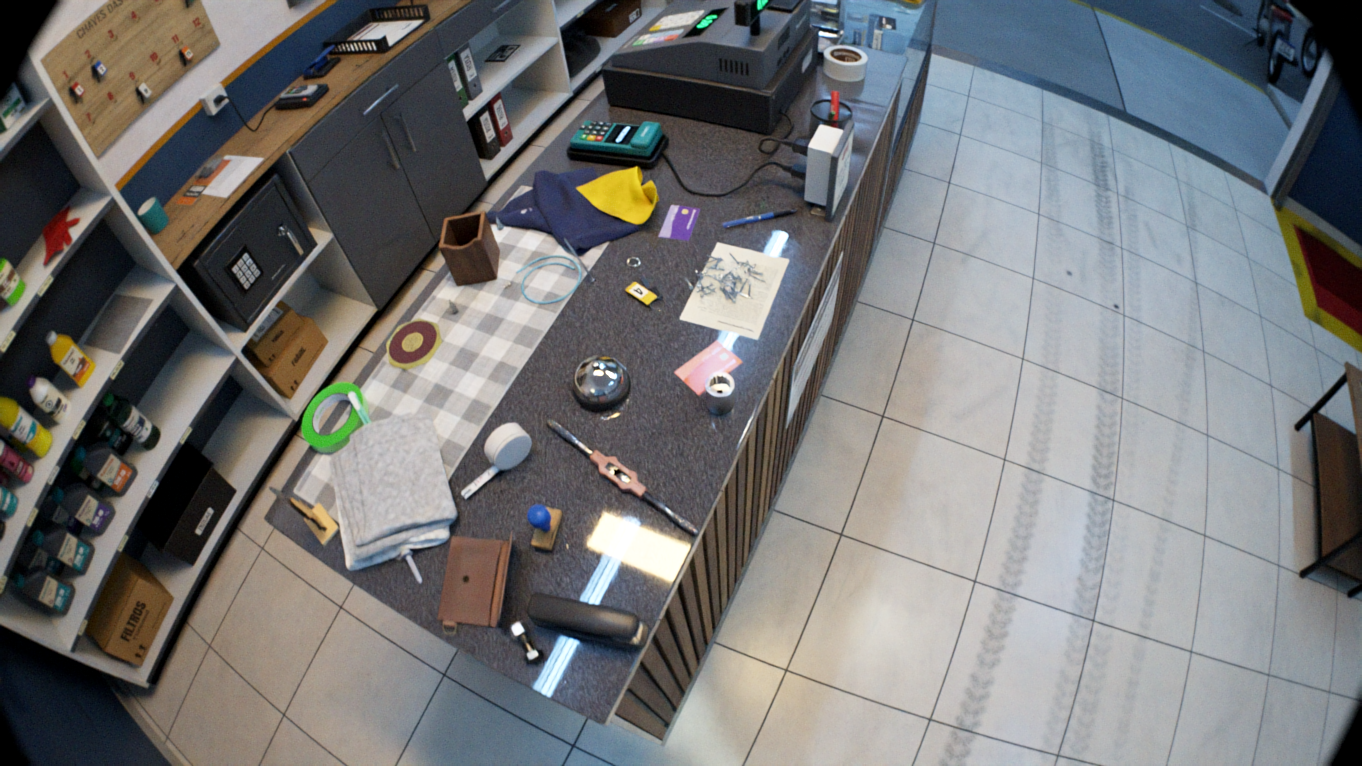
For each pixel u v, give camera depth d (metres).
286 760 1.507
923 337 2.121
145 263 1.435
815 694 1.573
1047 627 1.585
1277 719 1.259
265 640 1.710
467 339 1.059
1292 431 1.780
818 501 1.853
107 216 1.278
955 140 2.685
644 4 3.361
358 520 0.870
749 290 1.061
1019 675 1.528
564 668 0.779
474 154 2.417
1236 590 1.525
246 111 1.693
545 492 0.908
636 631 0.747
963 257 2.300
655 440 0.938
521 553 0.863
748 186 1.205
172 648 1.686
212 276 1.520
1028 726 1.449
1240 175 2.601
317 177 1.746
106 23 1.026
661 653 1.017
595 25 3.136
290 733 1.554
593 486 0.908
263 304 1.755
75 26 0.938
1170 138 2.750
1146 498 1.741
